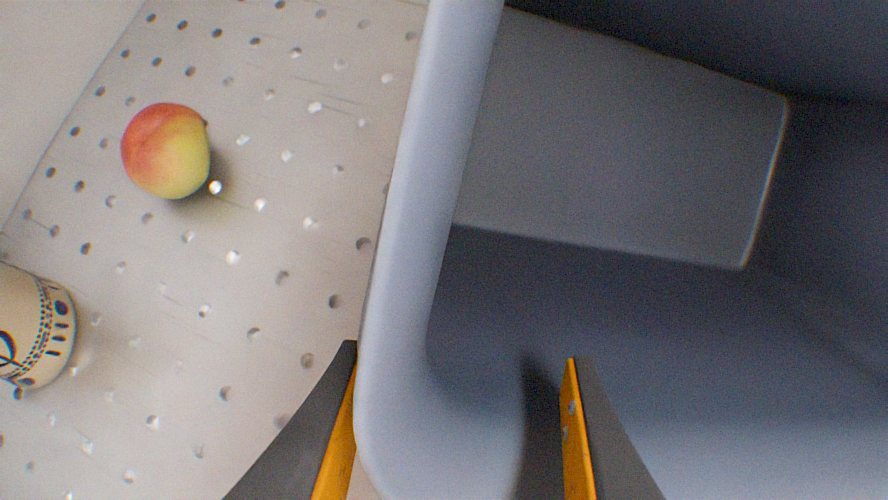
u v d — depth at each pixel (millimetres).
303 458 87
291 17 589
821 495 128
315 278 488
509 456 112
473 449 109
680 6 148
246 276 494
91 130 568
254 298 487
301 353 467
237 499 78
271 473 83
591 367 111
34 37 497
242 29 591
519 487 108
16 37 476
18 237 533
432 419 105
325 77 557
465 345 142
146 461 446
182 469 442
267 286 489
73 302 501
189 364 472
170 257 507
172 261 506
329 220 505
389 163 518
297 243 500
